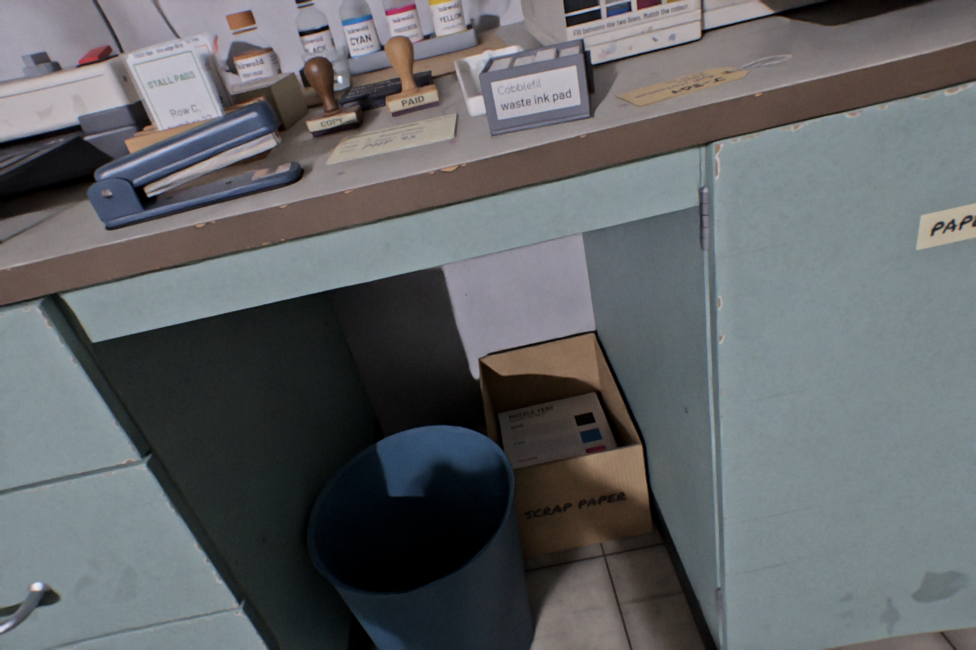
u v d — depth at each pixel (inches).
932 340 21.47
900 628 29.90
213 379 27.44
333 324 47.00
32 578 24.00
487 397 48.69
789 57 18.51
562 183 18.49
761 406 22.39
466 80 25.90
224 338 29.29
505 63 18.51
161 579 24.57
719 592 28.34
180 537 23.51
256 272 19.20
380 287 47.84
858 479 24.63
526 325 50.53
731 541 25.91
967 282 20.40
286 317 37.73
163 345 24.21
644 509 40.81
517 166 16.92
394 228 18.80
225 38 38.61
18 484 21.69
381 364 51.38
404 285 47.90
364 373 51.70
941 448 24.11
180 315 19.75
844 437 23.44
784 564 26.91
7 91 22.98
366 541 37.30
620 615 37.59
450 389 53.19
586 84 17.29
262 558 28.31
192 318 19.83
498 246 19.35
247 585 26.49
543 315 50.17
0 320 18.56
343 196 16.99
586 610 38.30
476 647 31.96
